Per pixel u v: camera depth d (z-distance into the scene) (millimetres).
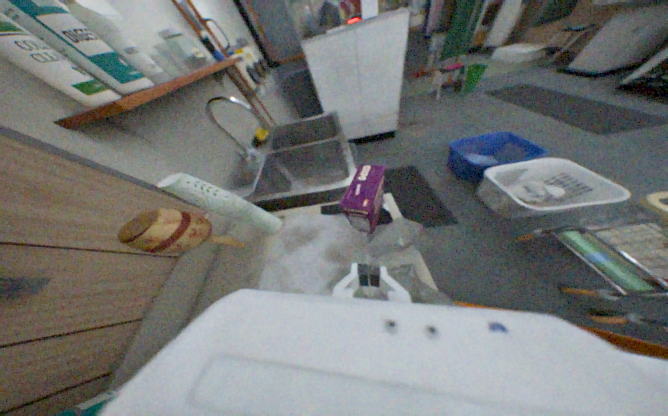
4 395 216
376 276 124
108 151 374
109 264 331
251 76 980
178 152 531
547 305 843
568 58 2636
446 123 2159
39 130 296
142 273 373
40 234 270
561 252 977
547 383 54
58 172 303
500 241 1088
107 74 341
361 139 2180
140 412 50
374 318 81
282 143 1190
